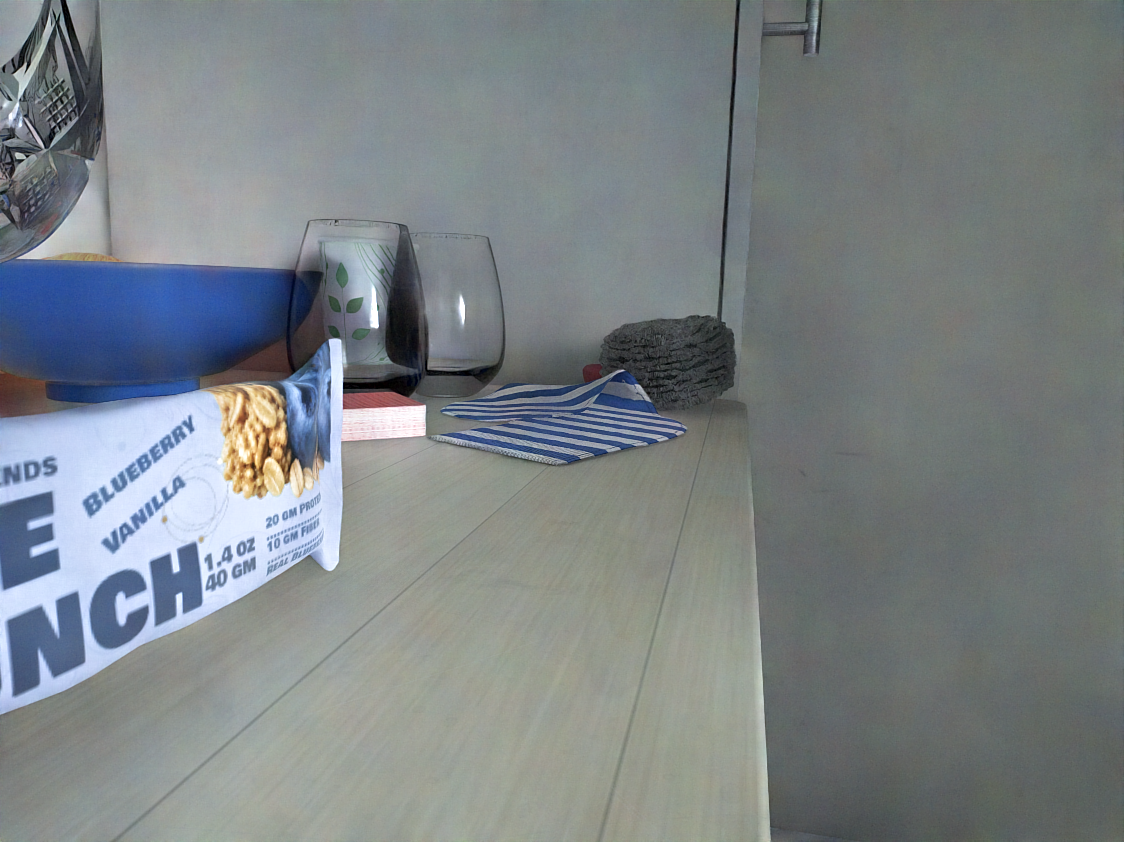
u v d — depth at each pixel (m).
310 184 0.657
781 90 0.921
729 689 0.153
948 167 0.895
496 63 0.606
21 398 0.485
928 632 0.984
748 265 0.962
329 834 0.108
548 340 0.633
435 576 0.208
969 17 0.865
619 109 0.592
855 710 1.021
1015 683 0.970
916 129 0.896
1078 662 0.949
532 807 0.115
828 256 0.939
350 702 0.143
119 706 0.138
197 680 0.148
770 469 0.996
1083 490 0.917
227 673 0.152
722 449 0.397
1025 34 0.855
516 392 0.527
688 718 0.142
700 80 0.576
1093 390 0.898
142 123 0.683
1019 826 0.998
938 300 0.920
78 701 0.139
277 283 0.468
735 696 0.150
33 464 0.113
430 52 0.616
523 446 0.376
